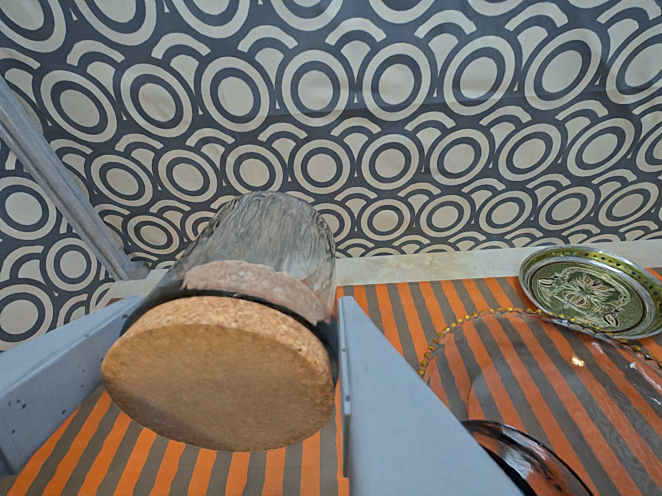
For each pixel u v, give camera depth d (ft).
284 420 0.282
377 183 1.474
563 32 1.081
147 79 1.155
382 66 1.141
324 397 0.259
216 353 0.226
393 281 1.621
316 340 0.260
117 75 1.144
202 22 1.042
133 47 1.086
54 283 1.390
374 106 1.236
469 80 1.179
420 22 1.054
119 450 1.041
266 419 0.281
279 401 0.263
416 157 1.388
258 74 1.151
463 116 1.270
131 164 1.384
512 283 1.548
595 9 1.039
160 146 1.330
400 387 0.184
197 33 1.062
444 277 1.619
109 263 1.690
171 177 1.431
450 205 1.569
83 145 1.320
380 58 1.124
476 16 1.046
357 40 1.085
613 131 1.325
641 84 1.201
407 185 1.485
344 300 0.306
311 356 0.233
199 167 1.400
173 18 1.033
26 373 0.200
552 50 1.118
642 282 1.457
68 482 0.975
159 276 1.785
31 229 1.300
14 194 1.239
